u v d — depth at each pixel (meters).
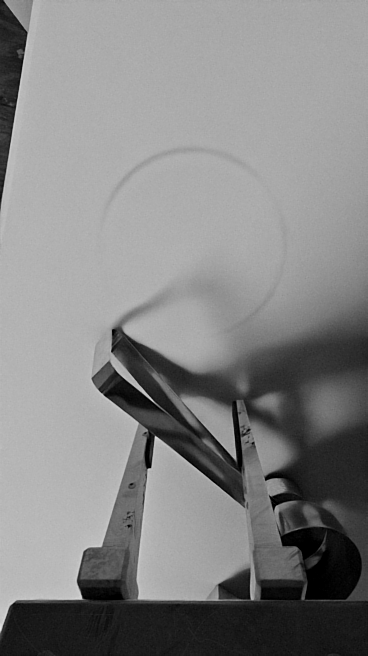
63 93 0.192
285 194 0.194
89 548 0.132
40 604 0.116
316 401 0.206
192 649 0.105
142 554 0.220
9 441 0.215
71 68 0.190
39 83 0.192
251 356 0.204
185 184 0.195
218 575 0.220
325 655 0.102
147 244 0.199
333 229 0.195
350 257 0.196
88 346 0.207
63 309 0.205
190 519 0.217
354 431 0.207
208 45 0.187
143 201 0.197
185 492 0.215
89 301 0.204
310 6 0.183
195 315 0.203
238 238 0.197
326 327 0.201
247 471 0.159
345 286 0.198
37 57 0.190
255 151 0.192
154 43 0.188
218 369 0.206
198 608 0.113
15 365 0.210
